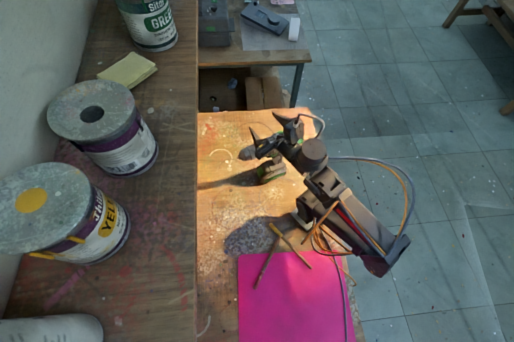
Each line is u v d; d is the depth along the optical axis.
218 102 2.006
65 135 0.289
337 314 0.754
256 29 1.429
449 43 2.764
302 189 0.934
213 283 0.776
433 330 1.522
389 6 3.020
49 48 0.430
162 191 0.379
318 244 0.767
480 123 2.276
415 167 2.030
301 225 0.870
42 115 0.400
